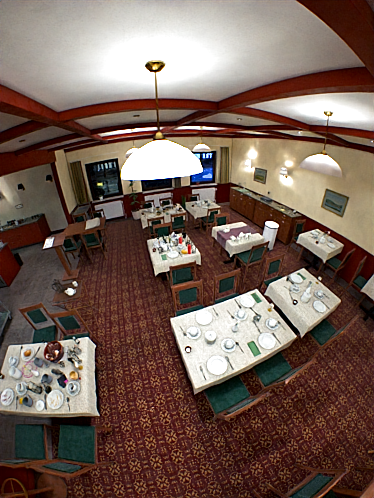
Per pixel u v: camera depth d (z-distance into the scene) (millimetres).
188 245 2773
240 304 1925
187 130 3992
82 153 4586
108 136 3464
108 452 955
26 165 2217
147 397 1578
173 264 2779
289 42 316
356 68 289
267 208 4600
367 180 2073
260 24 262
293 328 2216
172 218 4397
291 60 435
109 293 3084
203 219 4688
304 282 2115
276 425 1156
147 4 199
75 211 4920
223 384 1366
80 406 940
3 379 907
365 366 1365
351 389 1197
